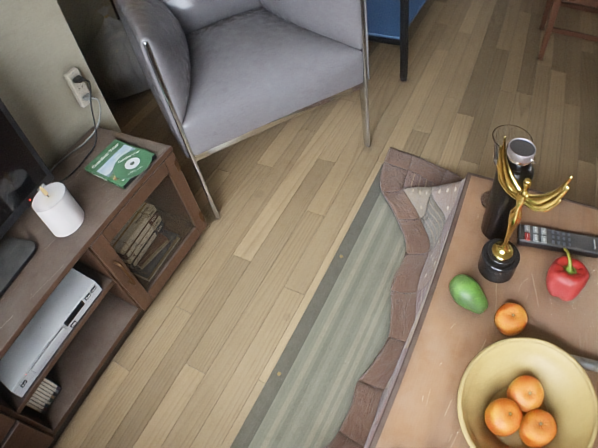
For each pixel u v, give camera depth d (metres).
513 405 0.637
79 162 1.234
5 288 0.954
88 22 2.166
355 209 1.514
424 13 2.384
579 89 1.783
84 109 1.333
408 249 1.353
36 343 1.006
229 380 1.187
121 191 1.119
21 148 0.983
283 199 1.591
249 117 1.341
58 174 1.215
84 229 1.050
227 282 1.396
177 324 1.321
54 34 1.145
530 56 1.989
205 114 1.273
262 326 1.280
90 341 1.241
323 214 1.520
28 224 1.097
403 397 0.731
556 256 0.857
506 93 1.818
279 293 1.344
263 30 1.422
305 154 1.728
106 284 1.162
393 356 1.139
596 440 0.617
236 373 1.196
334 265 1.377
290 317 1.287
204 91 1.293
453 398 0.714
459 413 0.629
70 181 1.183
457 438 0.670
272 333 1.261
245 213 1.574
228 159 1.775
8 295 0.948
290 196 1.595
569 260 0.762
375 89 1.946
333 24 1.338
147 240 1.376
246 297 1.351
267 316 1.299
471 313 0.811
